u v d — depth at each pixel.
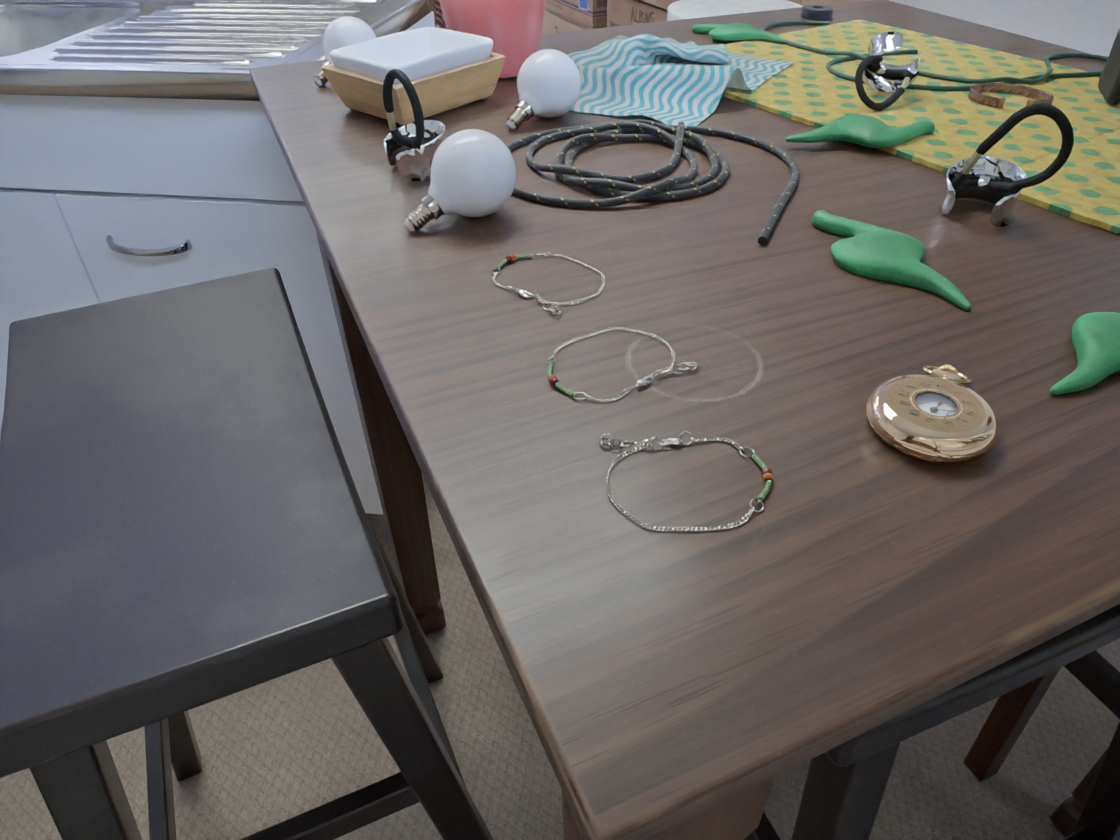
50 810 0.460
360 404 0.959
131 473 0.545
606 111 0.650
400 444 1.016
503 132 0.614
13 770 0.386
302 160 0.570
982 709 1.163
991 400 0.336
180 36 1.009
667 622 0.246
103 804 0.475
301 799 1.065
